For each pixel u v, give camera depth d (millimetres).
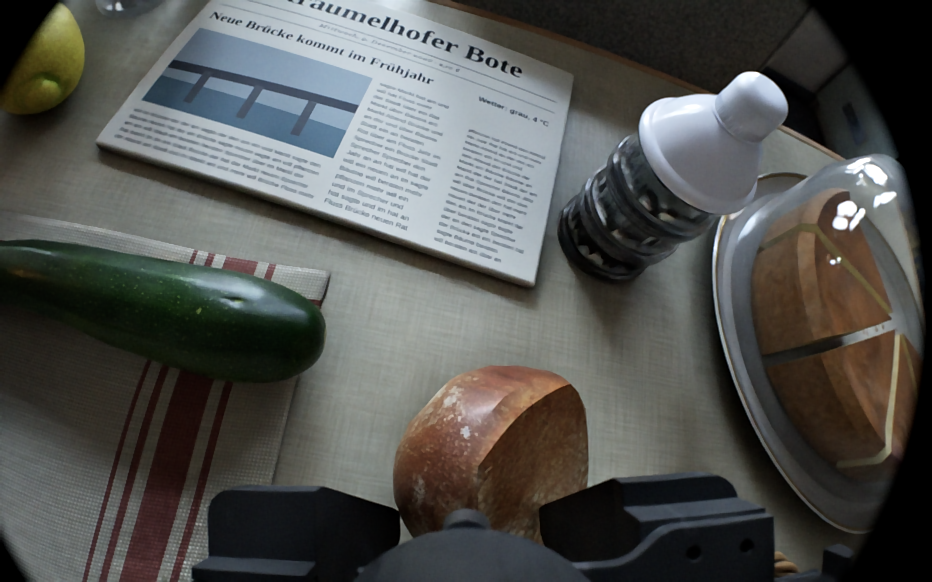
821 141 1679
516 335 253
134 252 222
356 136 267
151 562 178
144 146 237
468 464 138
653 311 278
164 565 179
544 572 61
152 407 200
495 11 433
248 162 246
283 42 282
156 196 237
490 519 144
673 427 253
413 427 164
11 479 174
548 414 166
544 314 261
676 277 291
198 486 193
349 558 117
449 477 138
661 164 189
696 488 95
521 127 296
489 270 255
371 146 266
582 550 119
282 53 278
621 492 96
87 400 194
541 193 281
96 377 198
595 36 436
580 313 266
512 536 74
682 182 187
